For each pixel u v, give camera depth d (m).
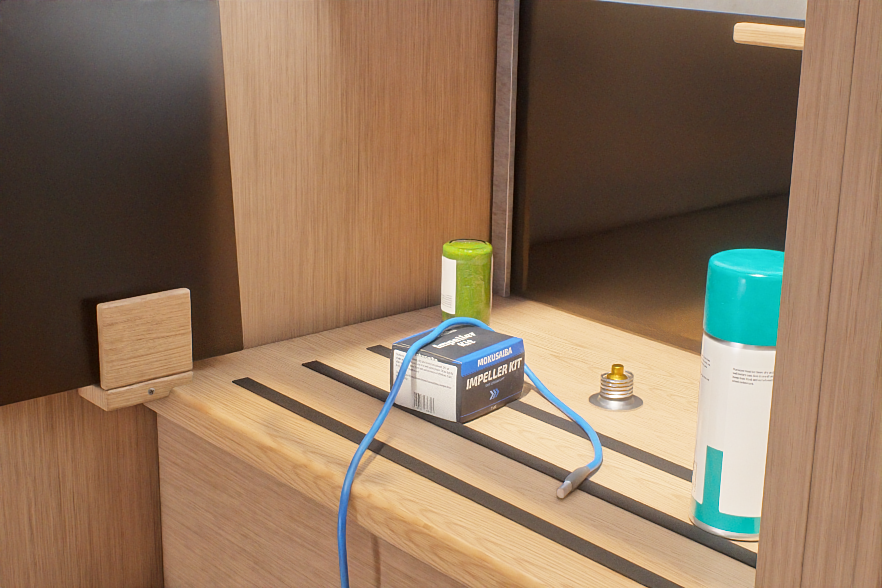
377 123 1.281
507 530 0.893
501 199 1.380
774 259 0.866
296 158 1.230
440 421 1.069
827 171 0.418
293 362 1.200
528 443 1.034
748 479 0.871
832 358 0.428
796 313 0.436
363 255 1.305
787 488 0.450
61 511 1.154
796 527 0.450
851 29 0.404
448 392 1.063
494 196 1.388
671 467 0.992
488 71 1.357
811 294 0.430
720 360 0.861
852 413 0.426
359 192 1.285
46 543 1.152
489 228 1.406
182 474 1.174
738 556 0.861
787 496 0.451
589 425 1.051
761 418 0.859
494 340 1.105
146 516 1.211
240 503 1.108
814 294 0.429
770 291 0.836
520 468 0.989
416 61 1.295
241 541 1.117
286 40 1.195
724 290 0.849
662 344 1.266
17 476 1.120
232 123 1.178
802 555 0.451
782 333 0.441
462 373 1.053
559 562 0.852
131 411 1.177
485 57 1.350
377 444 1.023
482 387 1.075
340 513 0.950
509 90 1.345
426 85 1.309
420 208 1.339
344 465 0.989
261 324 1.246
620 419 1.085
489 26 1.344
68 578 1.173
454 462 0.998
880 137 0.403
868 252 0.412
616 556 0.858
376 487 0.954
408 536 0.915
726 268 0.848
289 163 1.226
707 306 0.868
